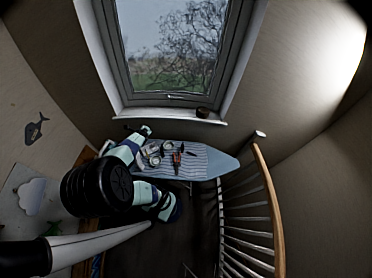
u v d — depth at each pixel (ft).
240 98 1.575
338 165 0.951
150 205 1.150
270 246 2.857
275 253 1.072
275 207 1.481
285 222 2.568
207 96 2.117
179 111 2.296
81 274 1.544
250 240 4.293
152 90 2.097
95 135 2.880
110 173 0.367
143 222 1.436
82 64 0.962
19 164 0.786
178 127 2.522
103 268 2.511
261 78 1.113
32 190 1.053
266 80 1.108
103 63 1.207
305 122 1.470
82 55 0.824
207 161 2.389
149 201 0.892
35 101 0.929
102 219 3.753
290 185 2.732
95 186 0.286
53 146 1.724
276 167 3.608
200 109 2.075
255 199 4.828
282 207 2.925
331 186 1.118
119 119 2.184
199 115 2.109
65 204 0.274
